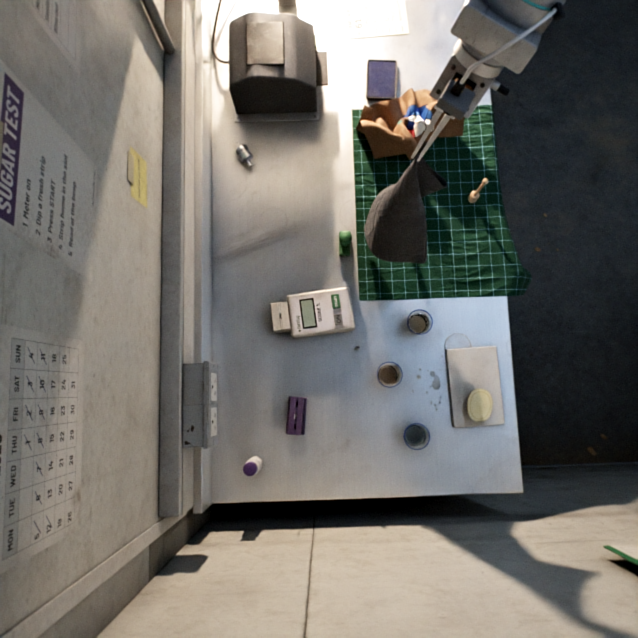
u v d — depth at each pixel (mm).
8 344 479
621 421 2079
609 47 2307
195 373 931
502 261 1239
